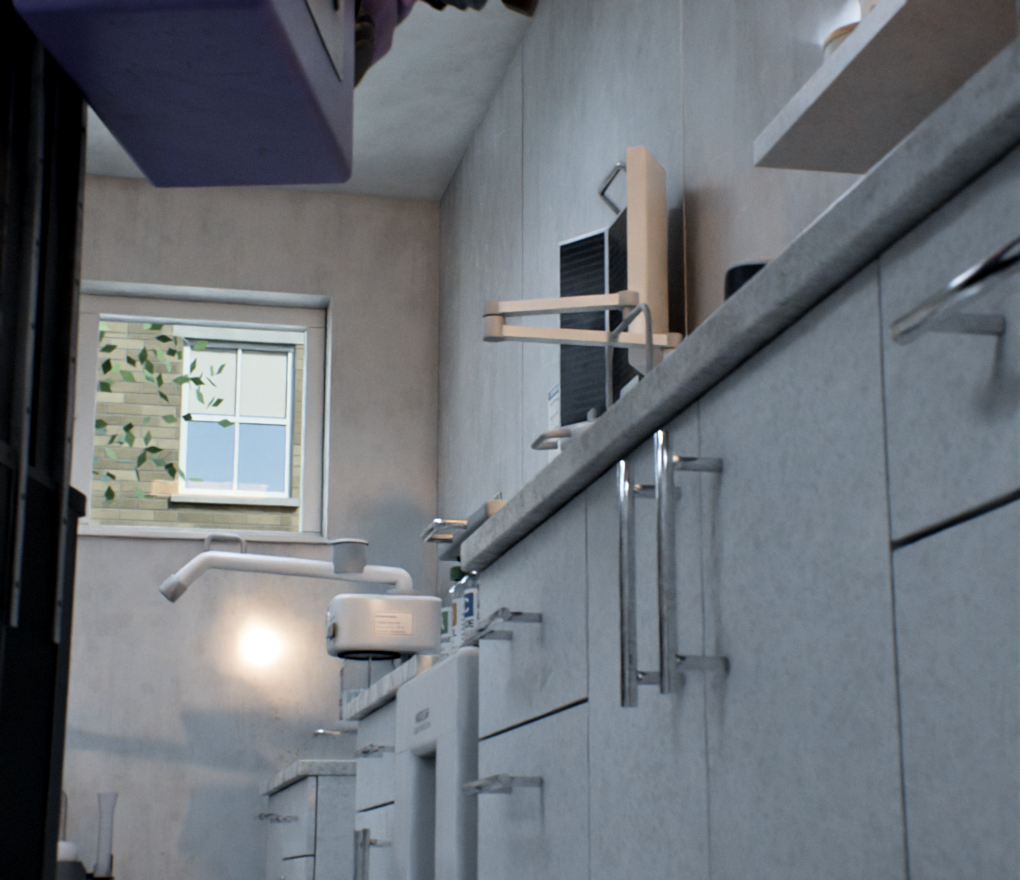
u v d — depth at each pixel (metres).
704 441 1.299
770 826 1.142
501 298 4.597
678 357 1.298
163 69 1.365
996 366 0.880
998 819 0.860
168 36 1.313
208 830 5.051
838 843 1.039
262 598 5.208
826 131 2.078
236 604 5.191
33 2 1.279
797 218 2.622
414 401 5.411
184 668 5.128
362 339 5.420
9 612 1.309
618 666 1.487
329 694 5.187
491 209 4.774
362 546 3.759
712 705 1.257
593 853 1.535
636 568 1.450
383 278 5.472
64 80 1.474
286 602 5.218
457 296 5.190
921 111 2.027
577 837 1.588
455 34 4.479
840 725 1.042
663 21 3.326
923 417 0.955
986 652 0.877
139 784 5.043
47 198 1.420
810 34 2.612
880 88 1.969
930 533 0.959
